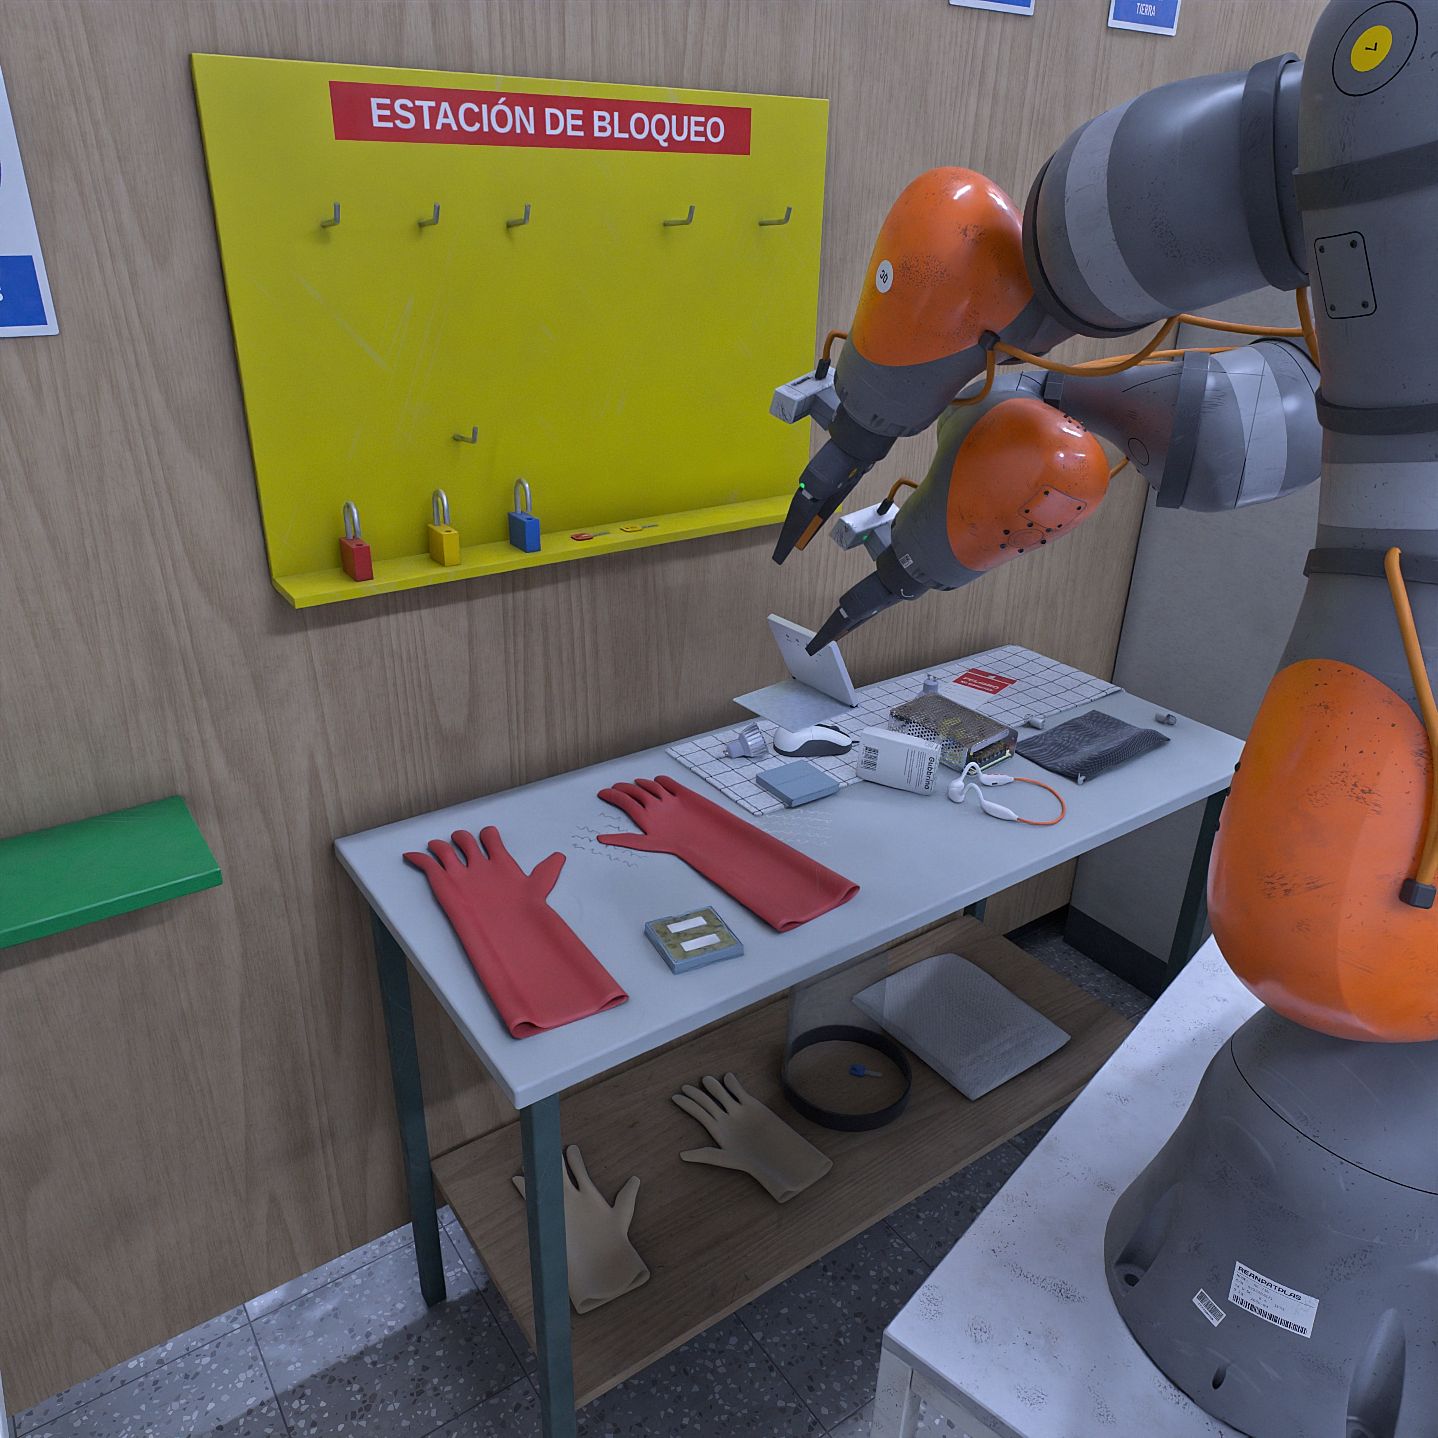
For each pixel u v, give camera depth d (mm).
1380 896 562
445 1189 1543
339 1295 1691
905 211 845
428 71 1112
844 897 1264
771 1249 1467
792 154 1380
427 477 1264
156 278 1055
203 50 1012
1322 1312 685
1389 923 563
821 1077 1751
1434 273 515
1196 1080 1001
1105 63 1638
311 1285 1706
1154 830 2246
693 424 1442
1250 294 1841
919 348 876
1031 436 937
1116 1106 970
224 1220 1495
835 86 1396
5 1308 1358
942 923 2224
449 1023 1593
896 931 1234
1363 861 563
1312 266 566
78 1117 1321
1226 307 1879
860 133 1442
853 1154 1614
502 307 1242
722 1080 1741
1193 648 2079
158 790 1233
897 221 852
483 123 1159
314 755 1324
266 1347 1614
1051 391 1010
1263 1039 735
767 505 1518
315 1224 1587
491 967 1115
